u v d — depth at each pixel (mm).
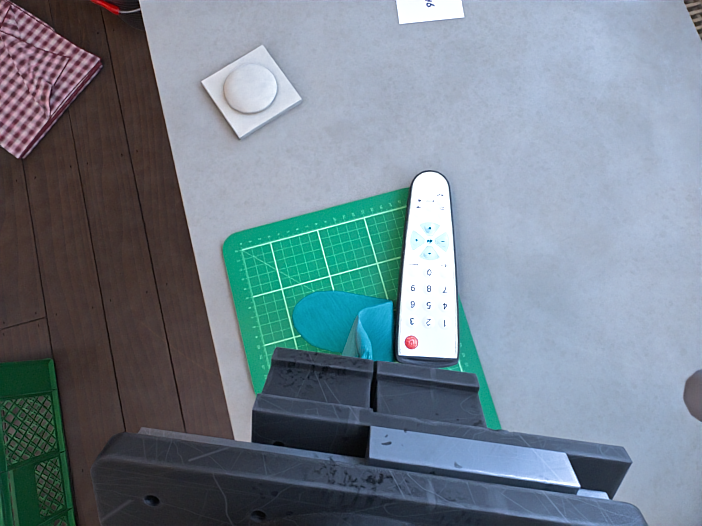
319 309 465
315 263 476
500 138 502
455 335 440
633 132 502
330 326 462
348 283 472
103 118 1337
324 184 495
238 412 454
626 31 524
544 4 531
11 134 1310
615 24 526
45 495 1150
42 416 1131
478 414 107
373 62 520
